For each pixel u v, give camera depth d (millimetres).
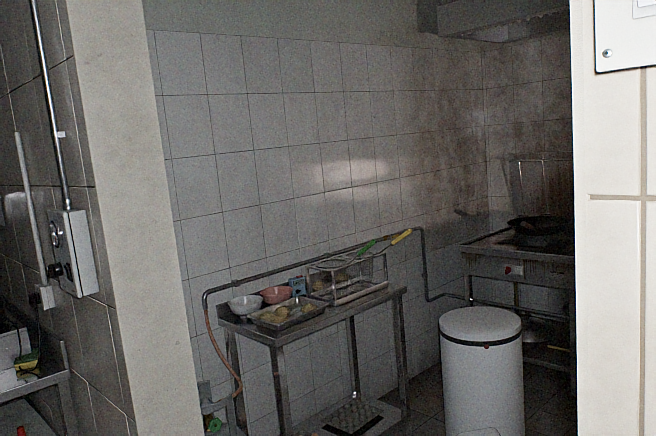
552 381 3029
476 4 2699
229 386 2329
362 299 2323
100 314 1370
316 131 2596
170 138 2076
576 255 422
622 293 401
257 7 2320
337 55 2664
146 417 1335
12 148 1764
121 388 1353
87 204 1290
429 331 3336
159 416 1359
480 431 1976
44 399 2138
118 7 1231
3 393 1574
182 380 1399
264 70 2364
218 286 2235
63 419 1707
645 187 377
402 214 3088
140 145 1287
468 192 3553
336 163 2700
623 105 377
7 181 1911
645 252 385
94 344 1461
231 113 2260
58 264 1348
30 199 1665
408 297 3170
